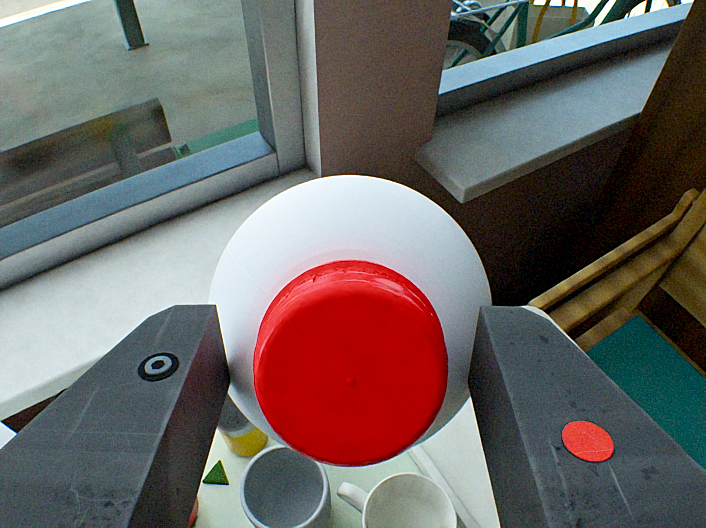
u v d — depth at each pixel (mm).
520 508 83
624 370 777
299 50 593
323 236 119
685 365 783
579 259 1103
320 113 626
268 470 482
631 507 72
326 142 667
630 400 91
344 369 96
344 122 659
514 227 1192
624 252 691
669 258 726
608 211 976
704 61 690
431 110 737
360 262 111
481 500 491
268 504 491
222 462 526
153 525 78
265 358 95
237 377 126
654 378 768
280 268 119
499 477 97
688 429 714
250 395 125
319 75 584
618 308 891
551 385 94
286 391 96
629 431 85
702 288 740
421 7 593
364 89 638
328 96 614
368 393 96
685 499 73
